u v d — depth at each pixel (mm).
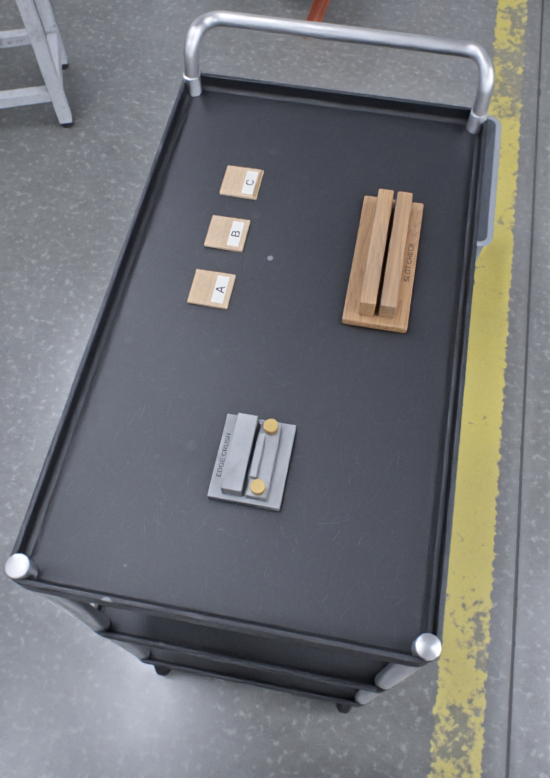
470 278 910
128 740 1460
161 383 870
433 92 2284
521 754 1446
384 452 828
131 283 935
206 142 1045
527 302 1928
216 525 791
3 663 1527
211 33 2413
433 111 1056
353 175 1016
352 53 2367
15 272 1979
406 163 1026
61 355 1861
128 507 800
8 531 1654
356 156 1032
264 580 764
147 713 1482
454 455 803
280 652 1062
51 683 1509
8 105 2111
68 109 2172
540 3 2475
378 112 1070
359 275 925
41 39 1947
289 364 881
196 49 1036
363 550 778
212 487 800
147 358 885
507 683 1505
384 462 823
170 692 1500
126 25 2433
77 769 1437
